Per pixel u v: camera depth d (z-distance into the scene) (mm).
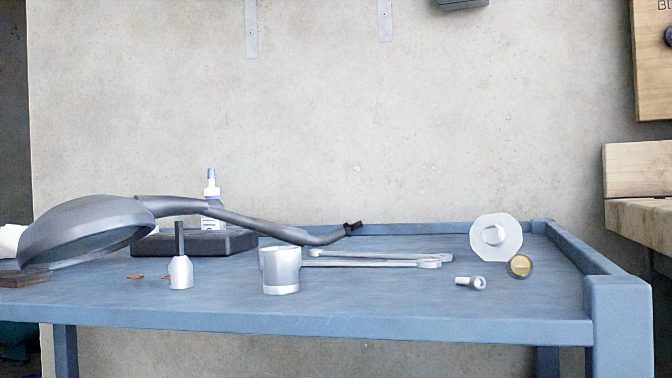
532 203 725
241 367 857
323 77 810
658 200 574
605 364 254
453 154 755
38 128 973
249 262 522
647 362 249
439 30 758
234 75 853
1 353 3063
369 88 789
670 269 534
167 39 889
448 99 756
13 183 3200
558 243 526
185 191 883
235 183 855
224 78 859
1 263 594
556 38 712
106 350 935
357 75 794
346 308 308
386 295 339
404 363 779
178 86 884
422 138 767
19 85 3267
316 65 813
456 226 712
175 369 893
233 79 854
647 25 642
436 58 760
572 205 710
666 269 547
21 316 362
